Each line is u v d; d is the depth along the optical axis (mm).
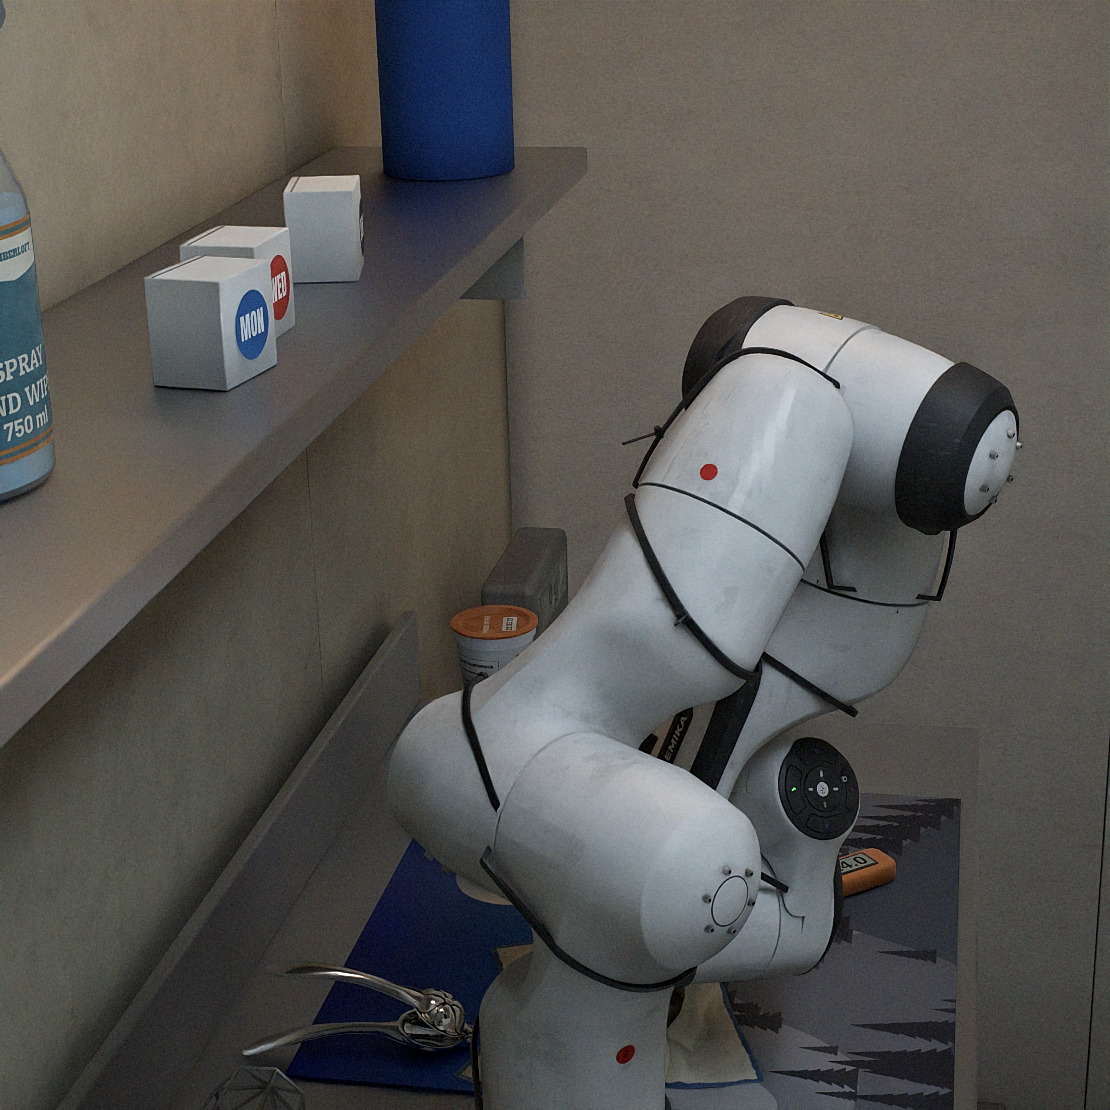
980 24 2515
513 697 1207
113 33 1466
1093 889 2865
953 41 2528
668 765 1163
